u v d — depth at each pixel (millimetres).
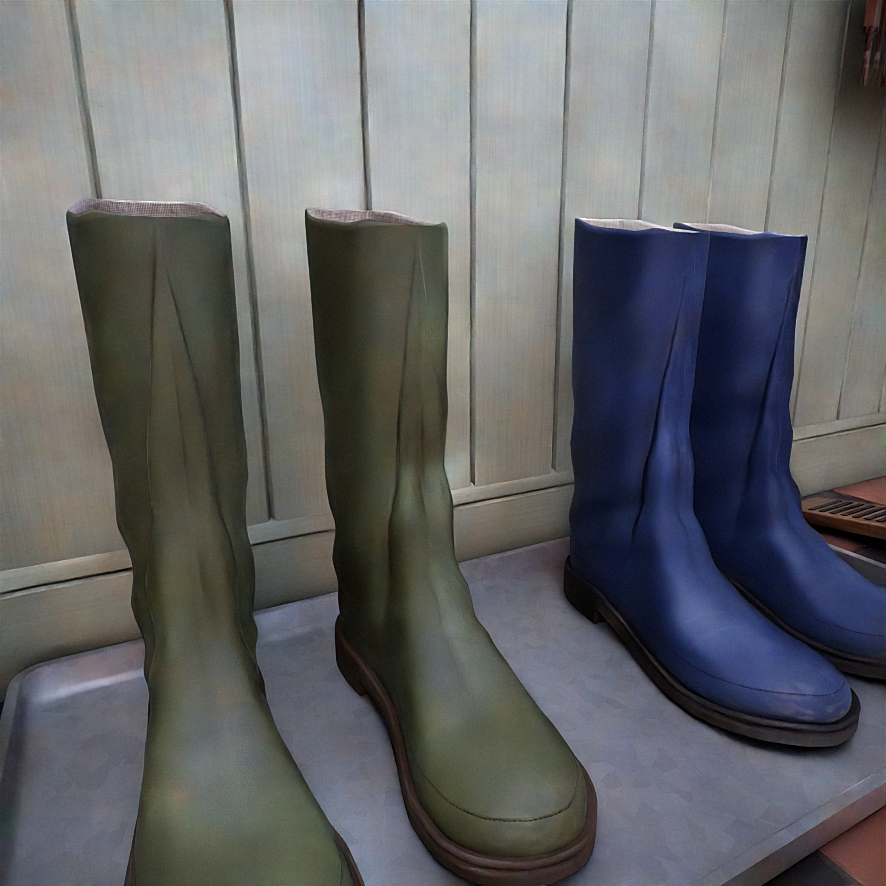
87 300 348
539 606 655
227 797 339
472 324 650
